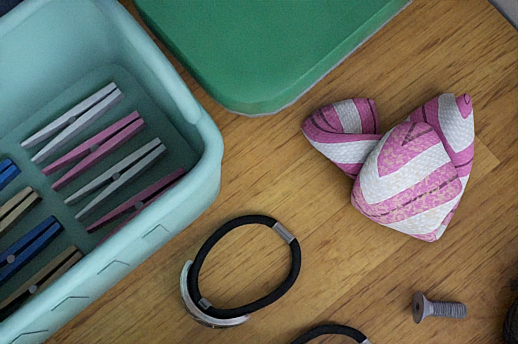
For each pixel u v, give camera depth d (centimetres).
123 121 48.2
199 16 40.9
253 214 48.0
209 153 38.4
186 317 46.7
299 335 46.2
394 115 49.0
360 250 47.2
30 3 40.6
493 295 46.3
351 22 40.5
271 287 46.9
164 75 36.6
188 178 38.1
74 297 40.4
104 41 47.3
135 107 49.5
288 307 46.6
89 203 47.2
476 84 49.3
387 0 40.6
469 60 49.7
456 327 46.0
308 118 48.4
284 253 47.4
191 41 40.6
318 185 48.2
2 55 42.7
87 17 44.5
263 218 47.3
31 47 43.9
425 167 43.3
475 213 47.4
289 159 48.7
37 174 48.8
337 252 47.2
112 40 46.5
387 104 49.2
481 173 48.0
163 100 45.9
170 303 46.9
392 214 44.3
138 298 47.1
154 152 47.7
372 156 43.9
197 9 41.0
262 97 39.7
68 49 46.5
